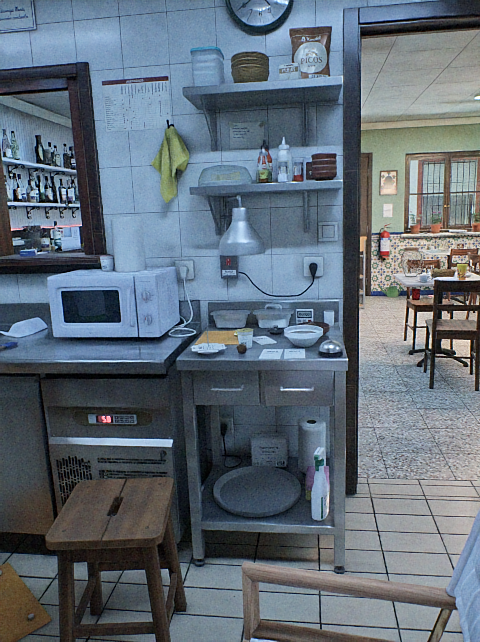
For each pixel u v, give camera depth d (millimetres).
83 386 1821
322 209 2155
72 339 2101
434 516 2207
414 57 4264
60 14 2121
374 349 4894
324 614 1691
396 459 2725
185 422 1822
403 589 925
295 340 1821
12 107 5127
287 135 2109
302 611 1708
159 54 2105
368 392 3745
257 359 1709
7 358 1842
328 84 1799
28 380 1837
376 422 3210
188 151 2174
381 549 2008
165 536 1639
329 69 1973
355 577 957
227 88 1845
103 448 1865
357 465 2467
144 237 2279
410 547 2010
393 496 2374
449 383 3867
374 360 4536
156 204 2240
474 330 3641
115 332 2030
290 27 2020
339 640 981
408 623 1640
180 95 2129
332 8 1987
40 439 1891
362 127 7412
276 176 2150
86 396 1828
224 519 1908
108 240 2303
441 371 4158
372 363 4450
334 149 2097
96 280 1994
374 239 7752
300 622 1664
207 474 2493
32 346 2008
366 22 1969
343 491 1801
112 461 1950
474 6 1910
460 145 7317
